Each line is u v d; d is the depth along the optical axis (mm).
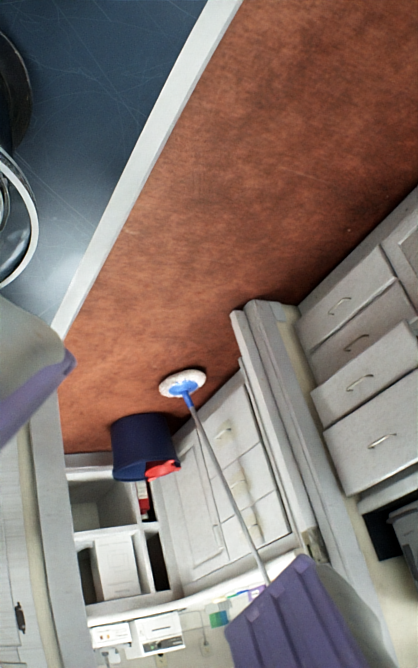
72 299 393
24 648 1053
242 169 1506
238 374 2622
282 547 2158
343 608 58
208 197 1564
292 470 1785
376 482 1628
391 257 1730
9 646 1026
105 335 2048
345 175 1635
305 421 1846
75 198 313
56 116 265
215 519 2547
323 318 1974
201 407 2901
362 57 1289
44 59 238
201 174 1482
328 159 1559
